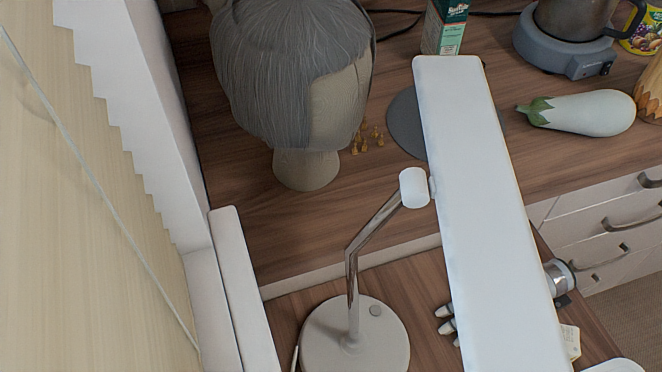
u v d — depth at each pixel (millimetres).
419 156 799
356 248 503
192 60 939
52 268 180
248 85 575
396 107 866
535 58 911
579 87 904
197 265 548
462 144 451
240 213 736
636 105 847
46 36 259
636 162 805
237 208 741
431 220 731
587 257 1216
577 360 752
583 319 790
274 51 540
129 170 390
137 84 367
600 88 903
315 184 754
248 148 811
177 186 466
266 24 542
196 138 823
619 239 1190
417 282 826
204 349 493
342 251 706
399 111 860
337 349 733
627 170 818
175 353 365
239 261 551
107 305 233
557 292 760
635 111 780
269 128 601
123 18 325
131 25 331
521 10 1043
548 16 876
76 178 241
